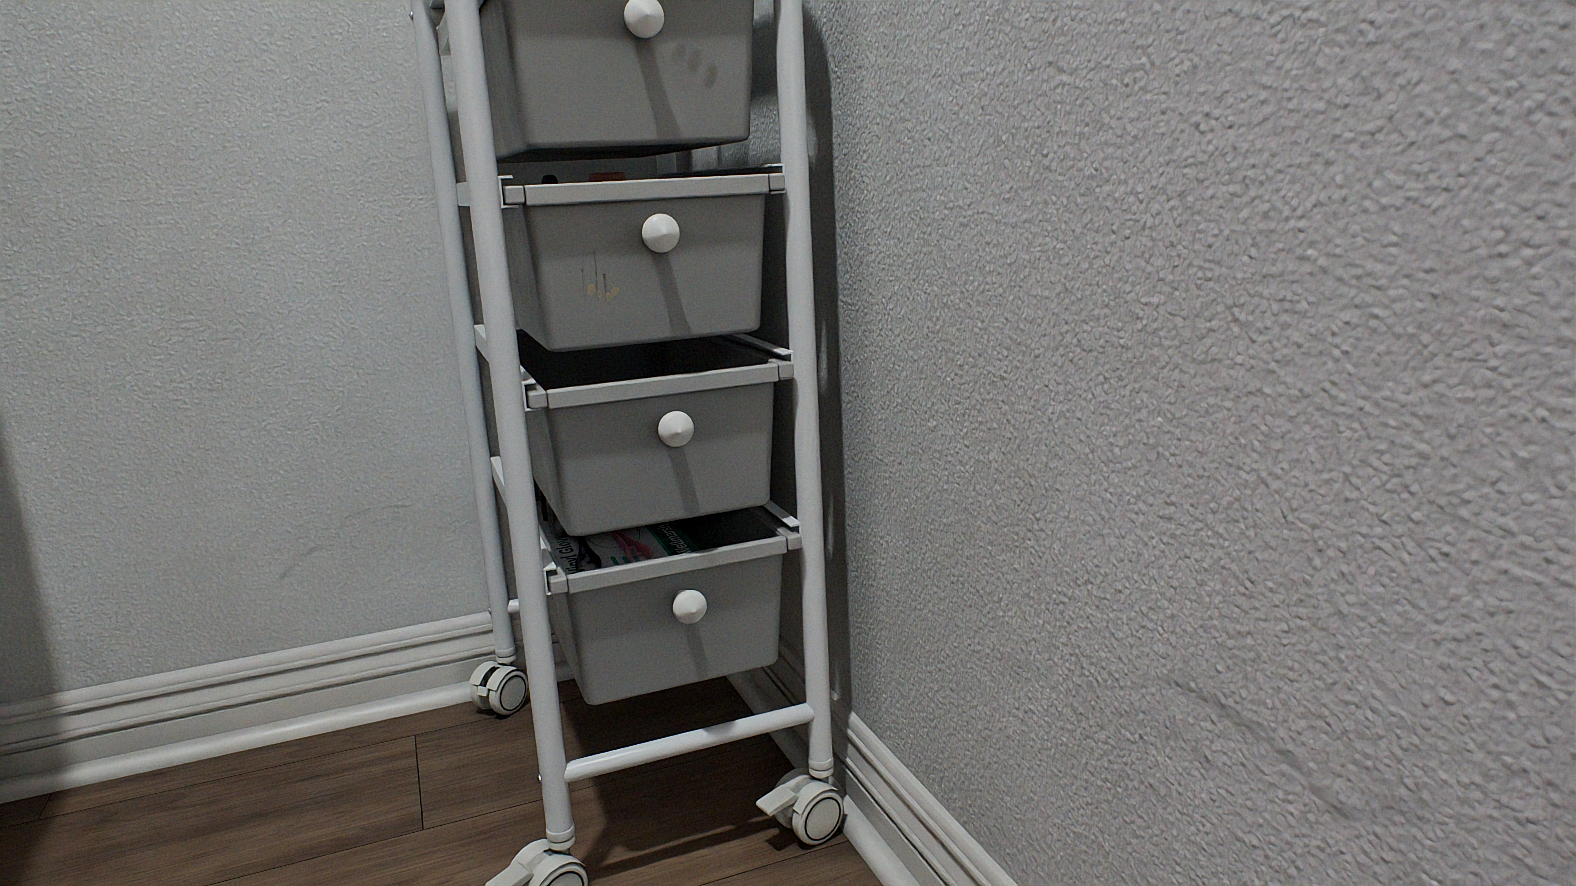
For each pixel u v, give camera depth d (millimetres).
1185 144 453
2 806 996
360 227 1035
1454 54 337
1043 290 564
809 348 786
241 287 1007
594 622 777
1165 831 531
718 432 781
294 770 1033
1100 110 501
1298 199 401
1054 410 570
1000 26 568
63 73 917
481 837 911
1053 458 577
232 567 1061
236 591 1067
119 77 933
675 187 718
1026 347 587
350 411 1070
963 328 648
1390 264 369
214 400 1020
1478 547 353
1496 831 361
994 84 581
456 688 1157
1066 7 514
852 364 812
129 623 1036
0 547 979
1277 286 417
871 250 754
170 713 1057
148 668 1052
